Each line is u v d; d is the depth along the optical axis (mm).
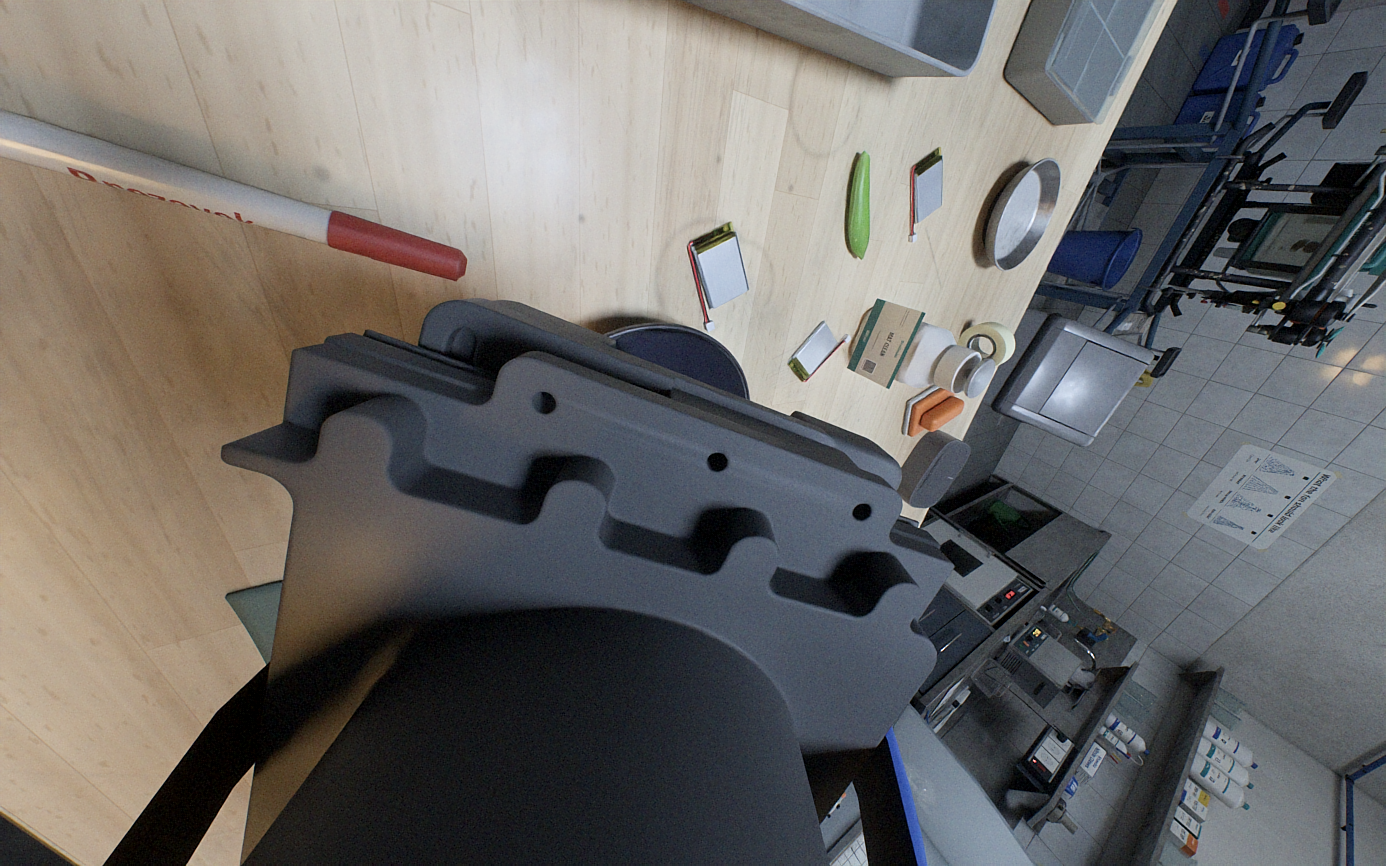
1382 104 2017
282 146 150
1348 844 2004
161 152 137
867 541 51
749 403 59
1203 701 2462
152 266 147
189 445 173
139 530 177
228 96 139
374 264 178
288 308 170
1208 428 2619
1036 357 1278
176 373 162
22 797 198
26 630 172
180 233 147
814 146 268
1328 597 2310
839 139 276
